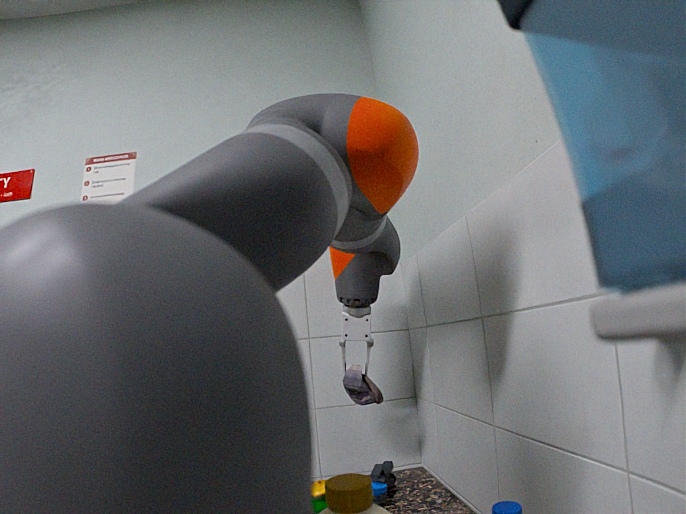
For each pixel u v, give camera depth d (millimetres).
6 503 72
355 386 853
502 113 534
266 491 106
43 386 81
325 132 433
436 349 873
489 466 616
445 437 826
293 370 139
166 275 111
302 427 133
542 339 475
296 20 1301
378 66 1191
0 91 1130
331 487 308
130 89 1174
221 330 113
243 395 109
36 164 1083
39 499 73
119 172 1104
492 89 550
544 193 452
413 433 1015
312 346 1043
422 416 987
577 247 399
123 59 1200
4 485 73
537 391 485
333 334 1056
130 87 1176
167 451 87
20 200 1052
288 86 1227
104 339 89
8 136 1095
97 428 81
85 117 1136
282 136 292
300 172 275
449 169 749
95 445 80
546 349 466
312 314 1063
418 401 1018
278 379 125
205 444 94
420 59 828
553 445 442
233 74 1220
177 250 123
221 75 1215
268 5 1309
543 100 433
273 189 263
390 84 1084
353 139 427
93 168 1099
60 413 80
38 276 94
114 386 86
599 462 356
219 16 1277
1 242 106
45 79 1157
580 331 399
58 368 83
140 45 1220
